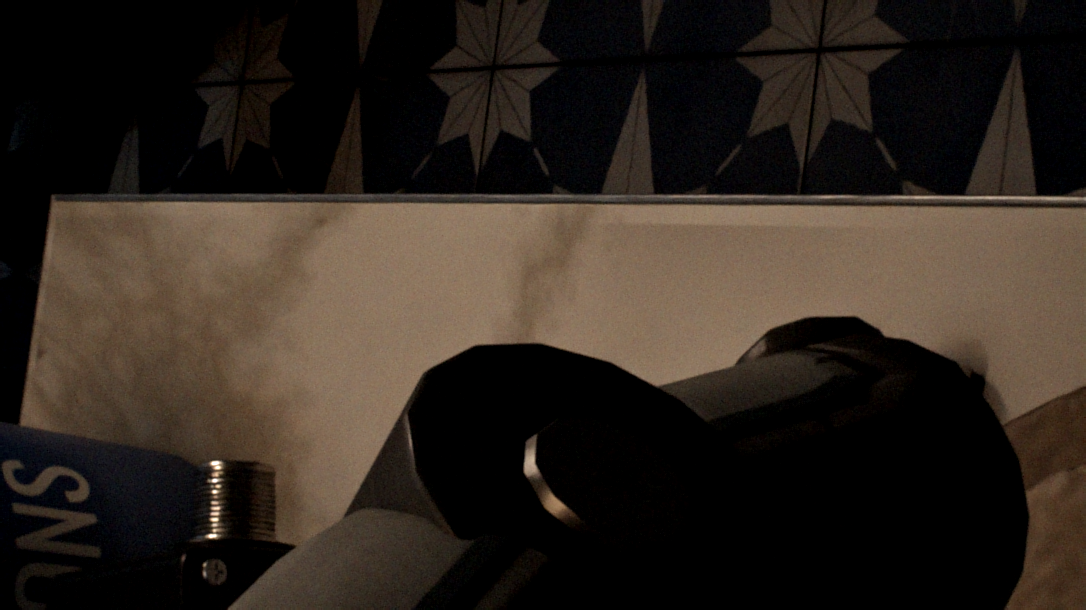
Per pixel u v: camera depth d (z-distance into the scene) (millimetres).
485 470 98
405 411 99
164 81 2102
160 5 2124
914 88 1492
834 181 1529
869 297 473
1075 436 287
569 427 101
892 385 116
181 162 2065
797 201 491
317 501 591
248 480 511
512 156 1756
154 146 2099
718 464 105
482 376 102
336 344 594
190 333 640
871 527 109
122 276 667
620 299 524
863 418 112
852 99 1527
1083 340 436
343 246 597
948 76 1474
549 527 97
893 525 111
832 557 107
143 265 660
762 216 497
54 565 572
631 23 1684
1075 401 288
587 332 530
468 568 93
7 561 564
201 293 638
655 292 516
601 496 99
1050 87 1417
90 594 505
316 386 597
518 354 104
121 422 658
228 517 509
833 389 114
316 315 601
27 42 1875
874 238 474
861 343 120
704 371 503
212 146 2035
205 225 641
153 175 2094
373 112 1881
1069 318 438
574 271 535
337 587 91
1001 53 1446
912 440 113
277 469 604
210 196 642
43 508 576
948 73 1474
